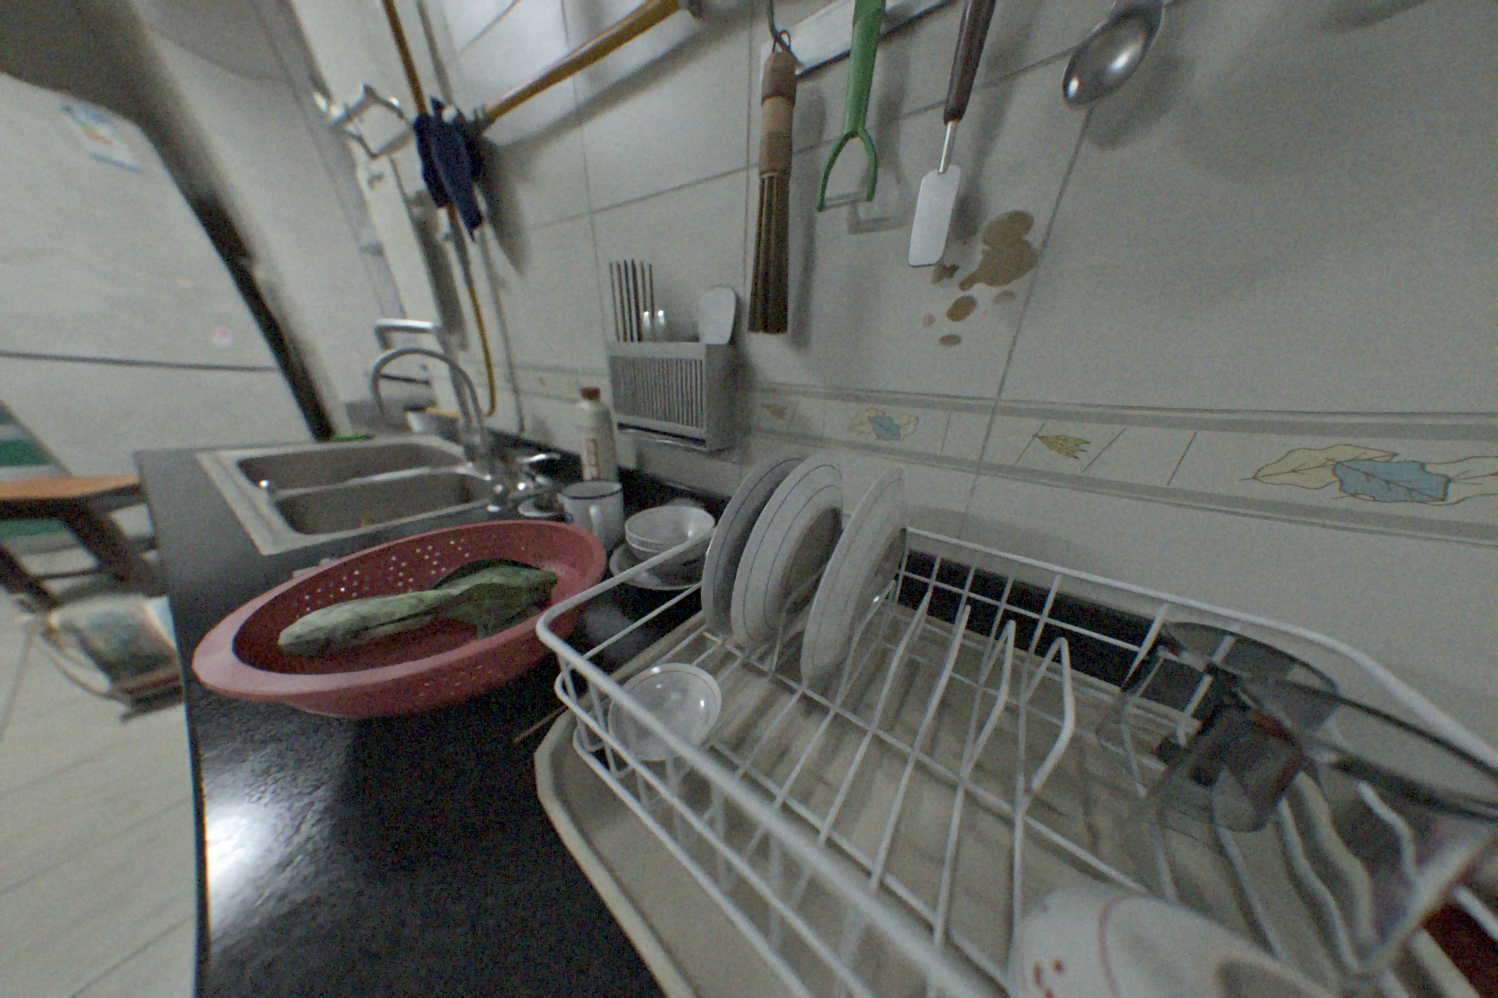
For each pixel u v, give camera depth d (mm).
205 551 555
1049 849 247
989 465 420
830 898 219
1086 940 159
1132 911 161
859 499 521
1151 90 302
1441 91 259
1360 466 299
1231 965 145
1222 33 285
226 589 475
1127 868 244
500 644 269
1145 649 304
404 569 406
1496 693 305
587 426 707
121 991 745
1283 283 293
